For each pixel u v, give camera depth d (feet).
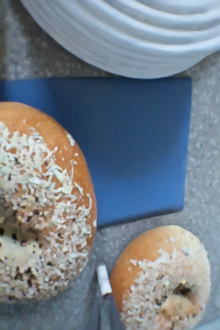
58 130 0.355
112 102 0.459
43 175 0.327
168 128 0.512
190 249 0.506
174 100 0.497
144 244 0.522
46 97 0.418
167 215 0.597
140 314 0.498
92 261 0.567
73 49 0.342
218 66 0.514
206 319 0.824
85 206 0.380
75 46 0.330
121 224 0.560
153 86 0.475
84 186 0.378
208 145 0.571
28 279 0.373
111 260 0.584
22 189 0.318
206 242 0.679
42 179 0.327
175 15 0.270
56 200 0.344
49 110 0.426
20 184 0.315
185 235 0.539
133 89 0.464
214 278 0.752
